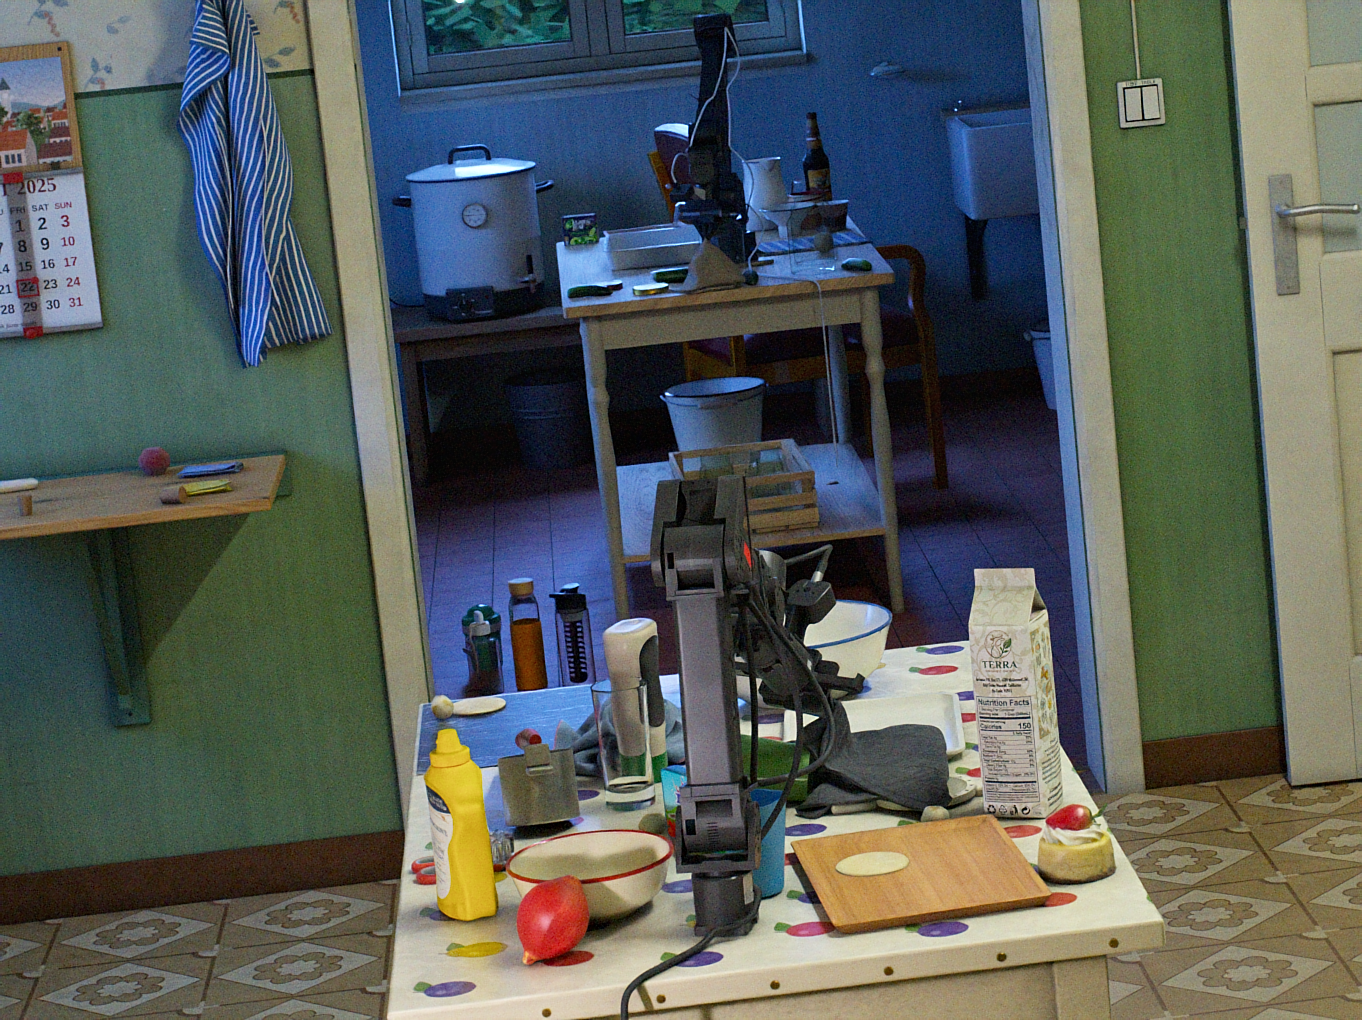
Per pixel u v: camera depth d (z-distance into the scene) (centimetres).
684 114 1059.3
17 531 586.6
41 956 620.7
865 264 801.8
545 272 1062.2
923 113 1066.0
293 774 642.3
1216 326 646.3
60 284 624.9
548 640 820.0
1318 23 628.7
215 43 609.5
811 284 796.2
